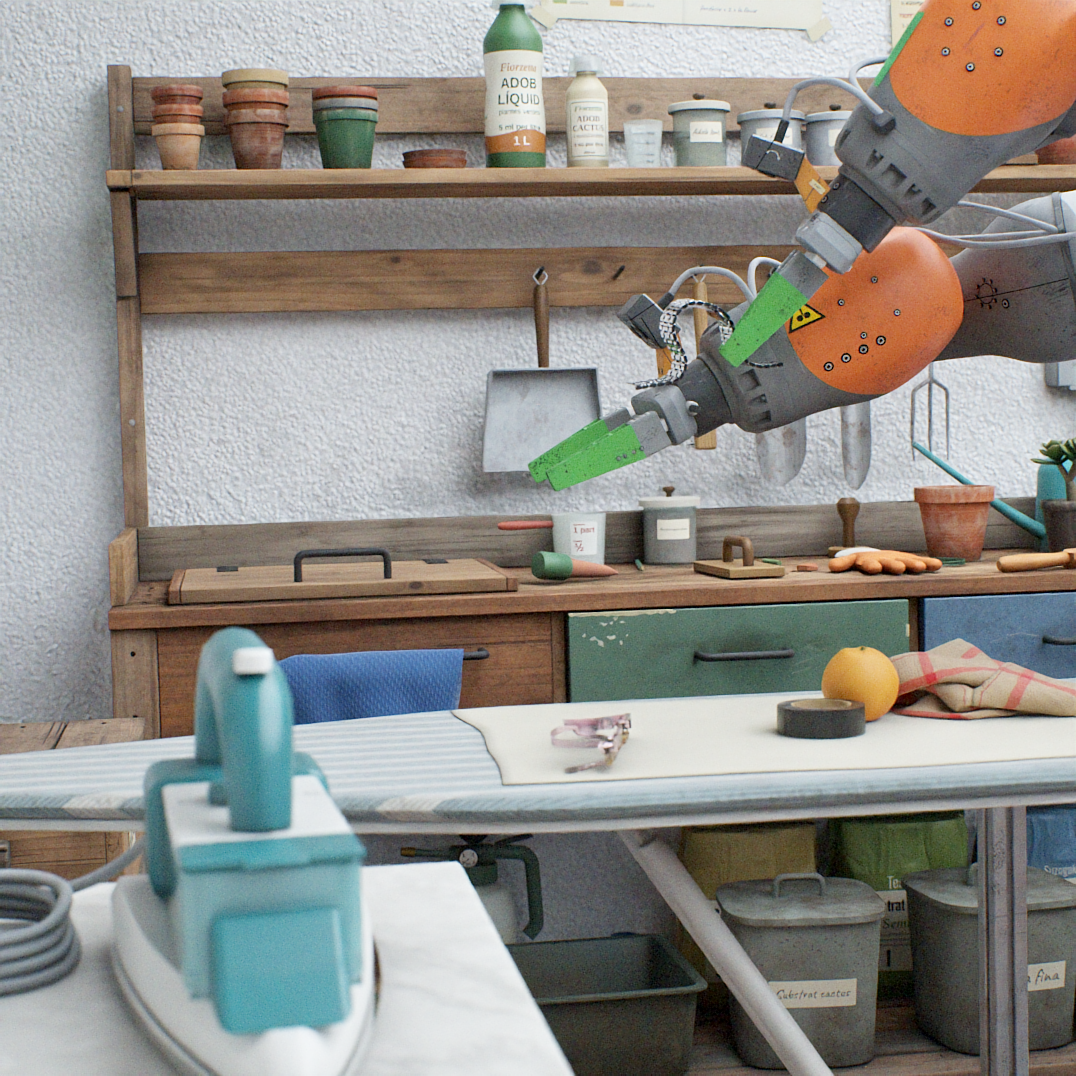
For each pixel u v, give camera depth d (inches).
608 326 113.57
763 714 54.84
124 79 106.20
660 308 61.22
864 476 113.19
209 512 110.61
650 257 111.84
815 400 61.56
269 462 111.01
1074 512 104.33
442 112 110.22
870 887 103.57
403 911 37.22
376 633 92.81
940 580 96.51
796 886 104.03
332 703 90.31
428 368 112.08
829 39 114.68
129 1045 29.61
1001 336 63.54
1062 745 48.54
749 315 57.16
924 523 106.88
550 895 114.95
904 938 110.60
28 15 107.55
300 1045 26.02
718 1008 109.69
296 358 110.88
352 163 104.55
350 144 104.33
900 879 110.36
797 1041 50.34
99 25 108.14
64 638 109.75
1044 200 62.51
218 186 103.03
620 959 107.08
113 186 101.77
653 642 94.38
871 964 99.06
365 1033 28.88
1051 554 99.30
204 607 91.20
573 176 105.18
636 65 112.96
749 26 113.77
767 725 52.93
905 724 52.50
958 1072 98.27
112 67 106.07
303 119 109.04
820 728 50.42
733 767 46.71
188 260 107.80
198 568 107.60
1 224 107.96
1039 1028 100.85
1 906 36.91
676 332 61.32
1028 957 100.21
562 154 112.60
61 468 109.17
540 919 110.28
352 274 109.25
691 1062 100.75
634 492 114.38
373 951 33.32
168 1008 29.06
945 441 117.20
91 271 108.85
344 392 111.42
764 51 114.09
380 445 111.91
